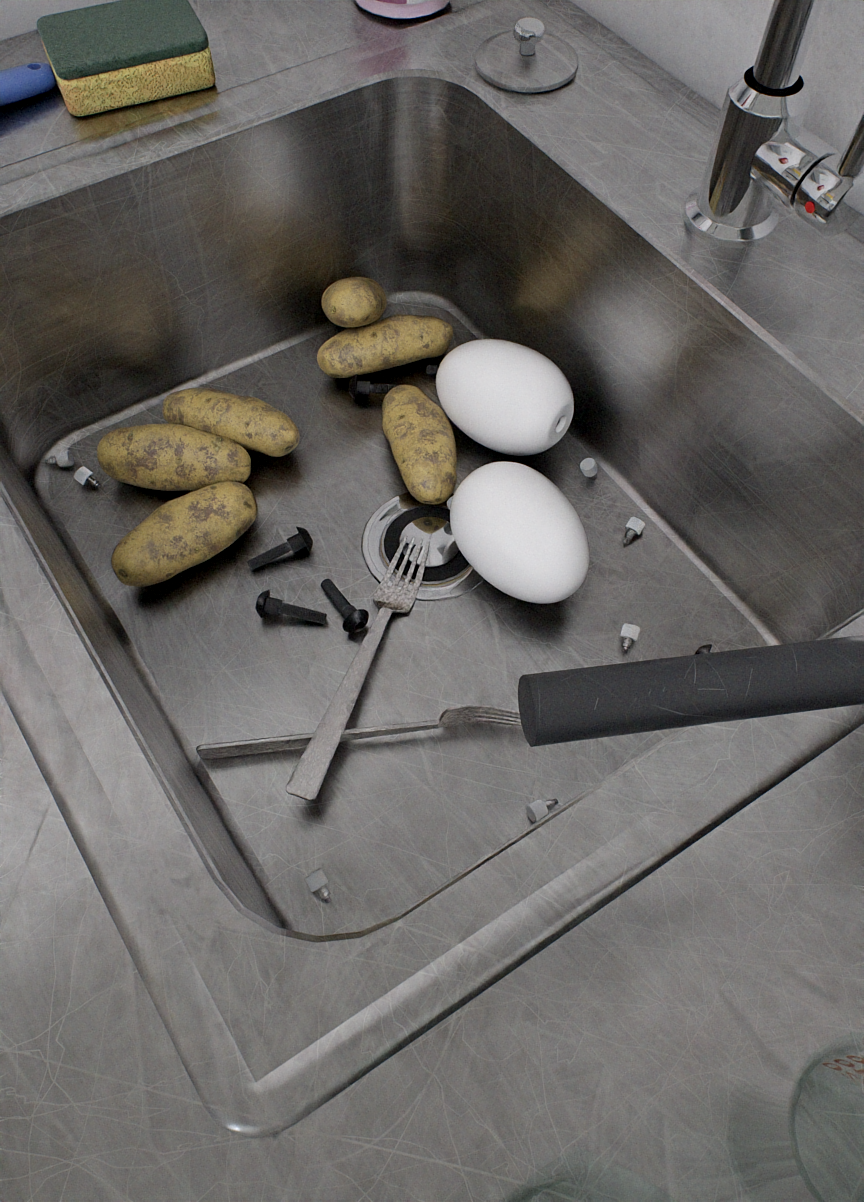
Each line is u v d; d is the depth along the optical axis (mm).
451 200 702
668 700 235
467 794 561
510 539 576
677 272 548
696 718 239
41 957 350
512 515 577
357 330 703
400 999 341
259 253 677
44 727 391
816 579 563
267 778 564
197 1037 333
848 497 515
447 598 628
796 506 551
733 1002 345
